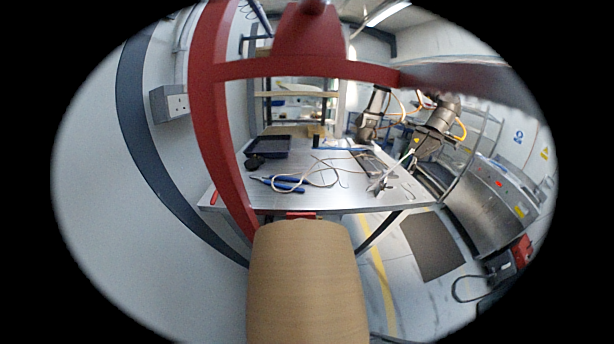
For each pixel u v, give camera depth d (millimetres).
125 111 99
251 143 588
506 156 691
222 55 83
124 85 66
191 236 292
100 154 77
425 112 2042
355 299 84
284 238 142
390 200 342
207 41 56
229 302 316
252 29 293
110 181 100
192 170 331
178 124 249
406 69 74
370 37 1815
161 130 202
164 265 163
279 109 3424
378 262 886
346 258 130
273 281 99
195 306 158
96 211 66
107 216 84
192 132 310
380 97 469
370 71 87
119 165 117
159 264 152
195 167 344
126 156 130
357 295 90
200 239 327
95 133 59
